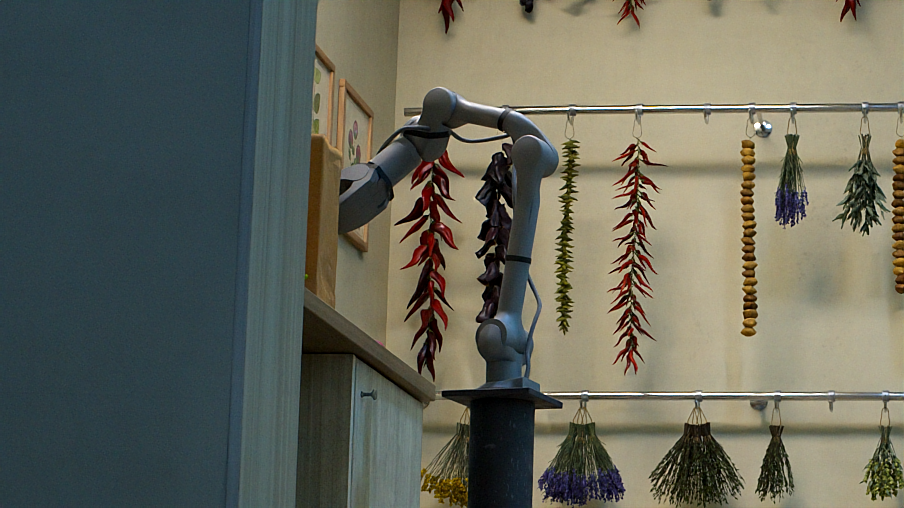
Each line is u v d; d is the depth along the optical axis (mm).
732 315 6182
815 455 6119
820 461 6116
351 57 5835
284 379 1867
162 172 1786
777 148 6230
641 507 6135
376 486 4090
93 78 1800
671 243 6218
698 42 6283
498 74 6312
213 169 1783
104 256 1781
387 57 6223
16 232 1789
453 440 6194
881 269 6169
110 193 1787
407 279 6258
